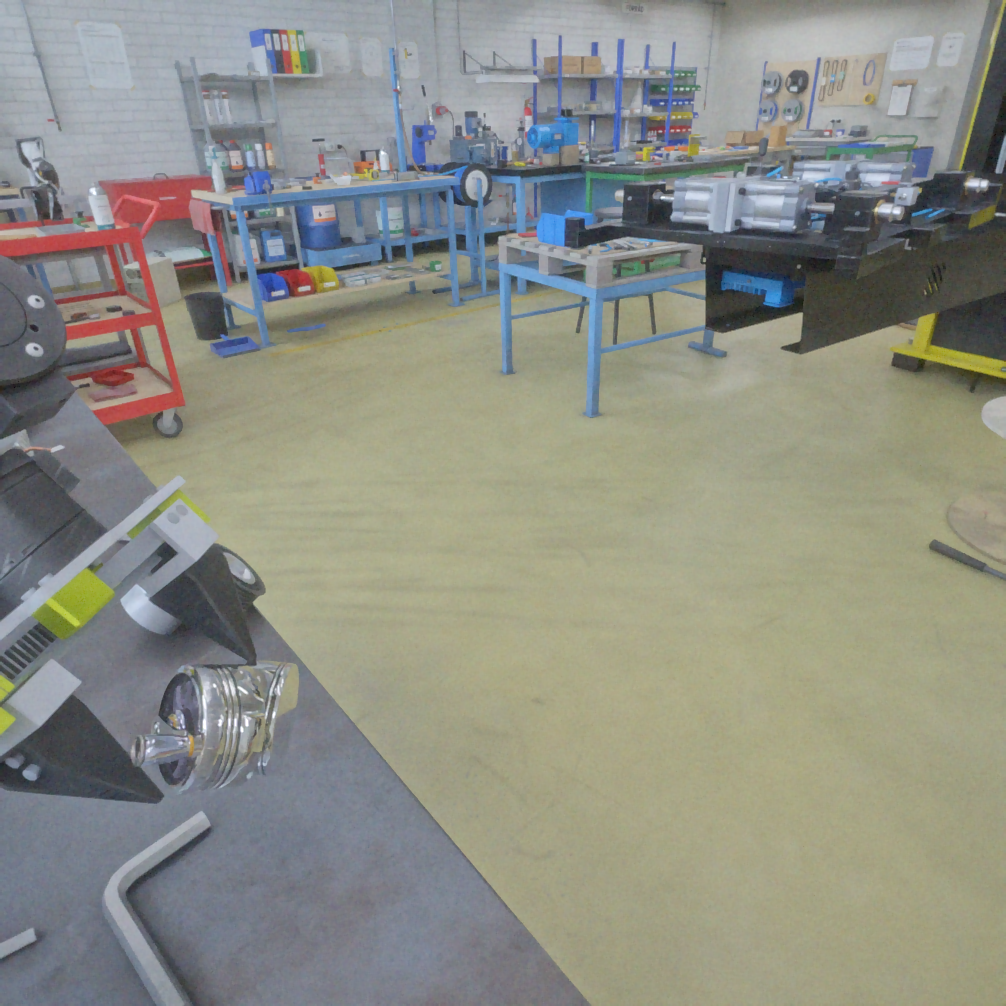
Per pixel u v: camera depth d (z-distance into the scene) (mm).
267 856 385
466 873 374
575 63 7609
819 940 1194
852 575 2115
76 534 285
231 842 393
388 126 6962
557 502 2557
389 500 2603
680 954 1180
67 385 243
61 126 5335
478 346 4301
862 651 1821
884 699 1673
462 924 350
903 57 7895
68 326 2717
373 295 5607
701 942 1196
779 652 1826
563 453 2923
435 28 6905
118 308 3002
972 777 1474
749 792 1455
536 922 1233
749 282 2223
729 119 9701
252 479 2785
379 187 4476
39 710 250
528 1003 318
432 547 2312
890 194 1895
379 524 2452
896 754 1531
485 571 2183
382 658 1845
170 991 317
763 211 1788
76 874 379
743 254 2030
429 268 5234
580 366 3914
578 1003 318
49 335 242
